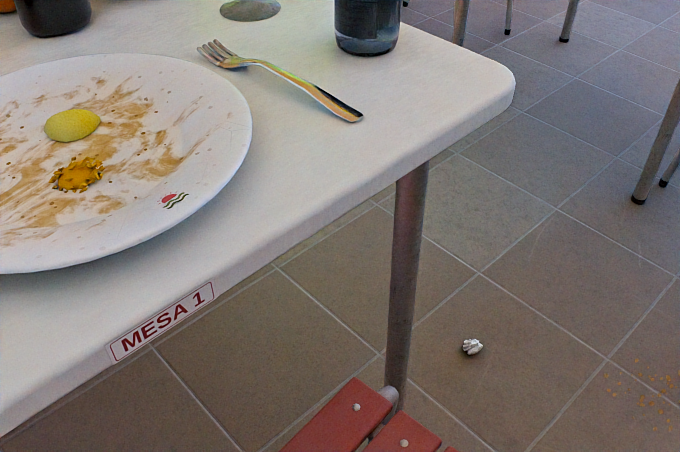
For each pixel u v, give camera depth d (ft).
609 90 6.545
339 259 4.640
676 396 3.746
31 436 3.538
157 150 1.478
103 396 3.749
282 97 1.717
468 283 4.460
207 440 3.540
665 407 3.689
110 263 1.236
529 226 4.918
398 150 1.529
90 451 3.477
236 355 3.987
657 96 6.466
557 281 4.474
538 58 7.075
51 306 1.151
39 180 1.392
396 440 1.980
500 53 7.158
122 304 1.156
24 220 1.289
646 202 5.147
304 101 1.701
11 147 1.490
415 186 2.063
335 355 3.991
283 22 2.088
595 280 4.481
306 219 1.360
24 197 1.346
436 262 4.618
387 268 4.571
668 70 6.909
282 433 3.577
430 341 4.075
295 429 3.597
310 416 3.661
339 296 4.367
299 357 3.978
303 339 4.086
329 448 1.960
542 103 6.327
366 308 4.285
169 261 1.241
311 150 1.528
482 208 5.081
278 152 1.521
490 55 7.117
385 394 2.165
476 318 4.219
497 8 8.141
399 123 1.620
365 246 4.744
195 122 1.530
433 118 1.639
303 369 3.910
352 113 1.629
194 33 2.027
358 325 4.174
